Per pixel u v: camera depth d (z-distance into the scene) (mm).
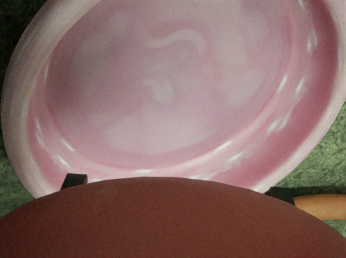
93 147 242
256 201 97
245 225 88
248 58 238
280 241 87
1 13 204
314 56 237
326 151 305
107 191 96
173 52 225
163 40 220
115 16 208
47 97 219
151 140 250
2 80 220
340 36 217
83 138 237
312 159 306
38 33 179
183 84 237
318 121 243
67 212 92
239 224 88
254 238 86
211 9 218
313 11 221
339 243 96
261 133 260
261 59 241
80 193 98
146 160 256
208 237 83
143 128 244
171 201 92
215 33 226
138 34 215
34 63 183
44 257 81
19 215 97
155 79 231
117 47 216
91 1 176
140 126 243
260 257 81
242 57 237
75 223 88
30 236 88
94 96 227
